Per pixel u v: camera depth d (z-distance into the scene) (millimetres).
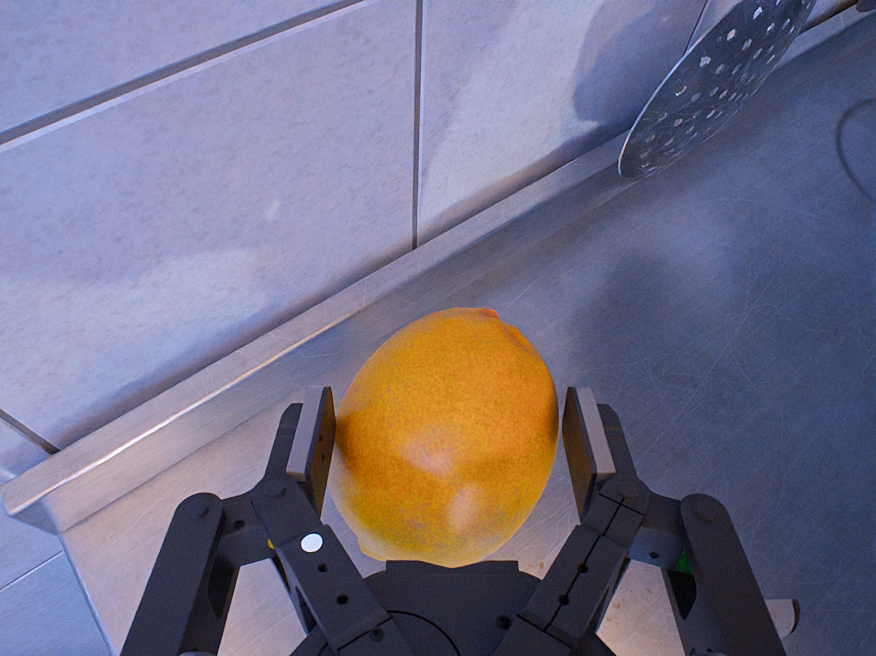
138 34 165
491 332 201
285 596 266
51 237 194
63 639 436
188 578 138
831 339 345
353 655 117
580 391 191
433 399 185
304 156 238
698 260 368
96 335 238
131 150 189
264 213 247
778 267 369
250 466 294
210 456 295
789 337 344
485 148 311
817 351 341
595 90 336
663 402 321
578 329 340
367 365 209
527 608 127
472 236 318
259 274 273
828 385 330
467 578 140
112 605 260
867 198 402
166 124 190
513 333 211
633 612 269
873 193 404
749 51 258
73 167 181
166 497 284
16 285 198
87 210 195
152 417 262
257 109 208
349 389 209
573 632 123
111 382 264
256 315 295
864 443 314
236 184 226
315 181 252
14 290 199
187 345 278
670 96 256
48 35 151
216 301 268
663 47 348
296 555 138
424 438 183
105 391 266
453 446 182
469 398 184
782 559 283
